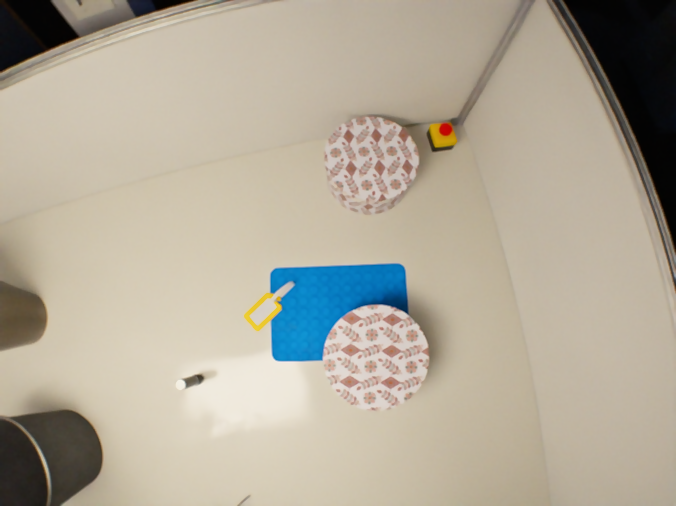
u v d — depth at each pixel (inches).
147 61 24.29
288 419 37.26
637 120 78.08
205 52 25.17
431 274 39.85
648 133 77.46
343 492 35.86
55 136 28.99
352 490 35.89
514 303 39.26
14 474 30.55
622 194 20.83
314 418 37.28
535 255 33.70
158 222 40.97
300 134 40.64
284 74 29.97
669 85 65.71
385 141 37.05
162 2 84.42
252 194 41.47
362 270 39.83
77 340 38.57
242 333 38.81
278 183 41.68
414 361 33.18
